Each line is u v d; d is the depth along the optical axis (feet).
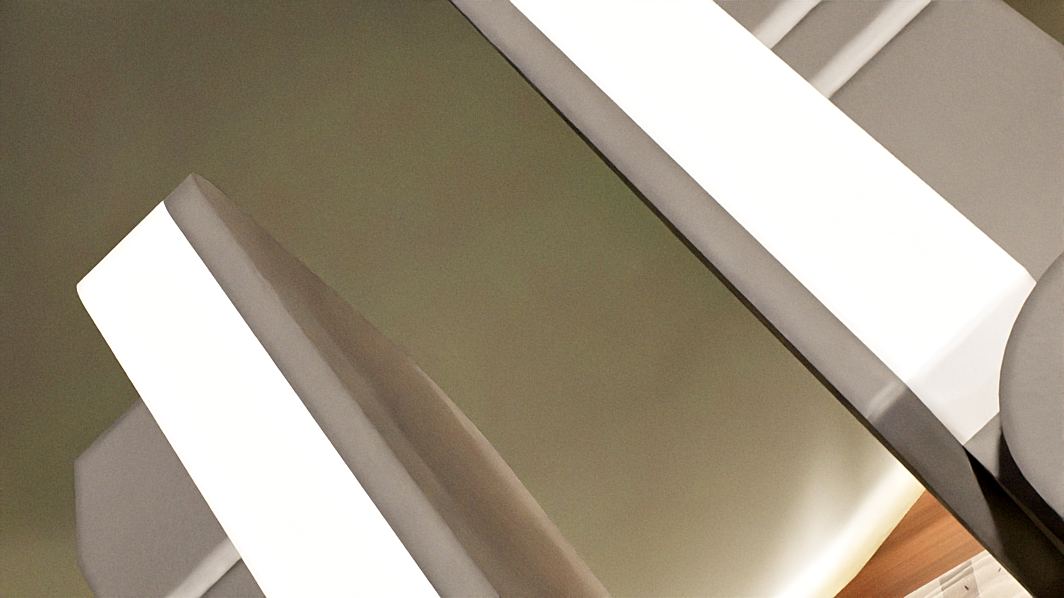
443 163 0.874
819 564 0.722
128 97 0.976
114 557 0.359
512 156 0.856
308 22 0.946
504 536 0.342
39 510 0.832
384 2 0.925
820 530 0.725
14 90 1.003
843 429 0.731
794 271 0.297
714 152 0.314
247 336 0.346
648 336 0.789
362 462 0.321
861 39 0.329
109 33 1.003
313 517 0.321
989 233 0.301
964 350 0.281
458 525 0.316
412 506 0.312
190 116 0.954
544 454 0.789
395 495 0.315
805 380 0.744
